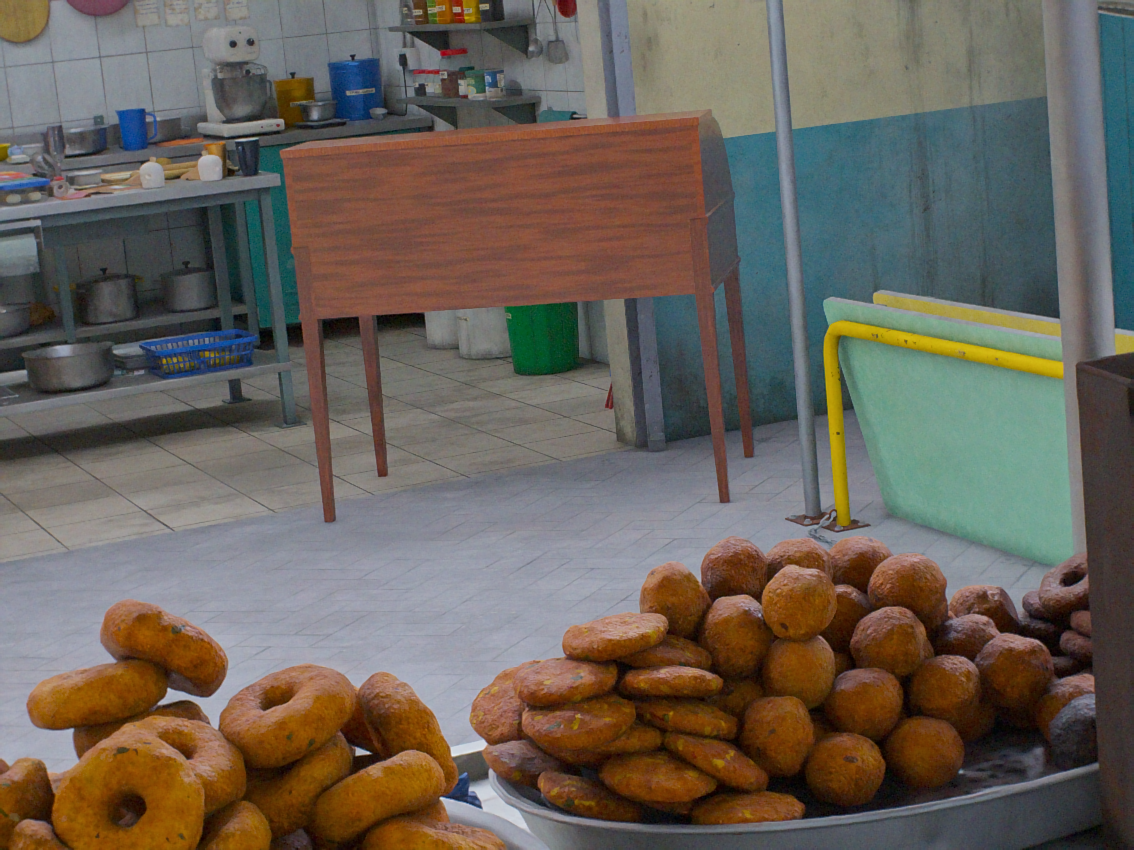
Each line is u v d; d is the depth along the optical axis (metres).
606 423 7.967
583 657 1.320
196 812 1.114
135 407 9.141
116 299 9.988
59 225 8.277
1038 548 5.746
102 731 1.215
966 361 5.690
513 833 1.267
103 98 10.391
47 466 8.141
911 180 7.795
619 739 1.291
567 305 8.985
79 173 8.541
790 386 7.719
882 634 1.350
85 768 1.124
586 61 7.423
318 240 6.746
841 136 7.673
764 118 7.557
